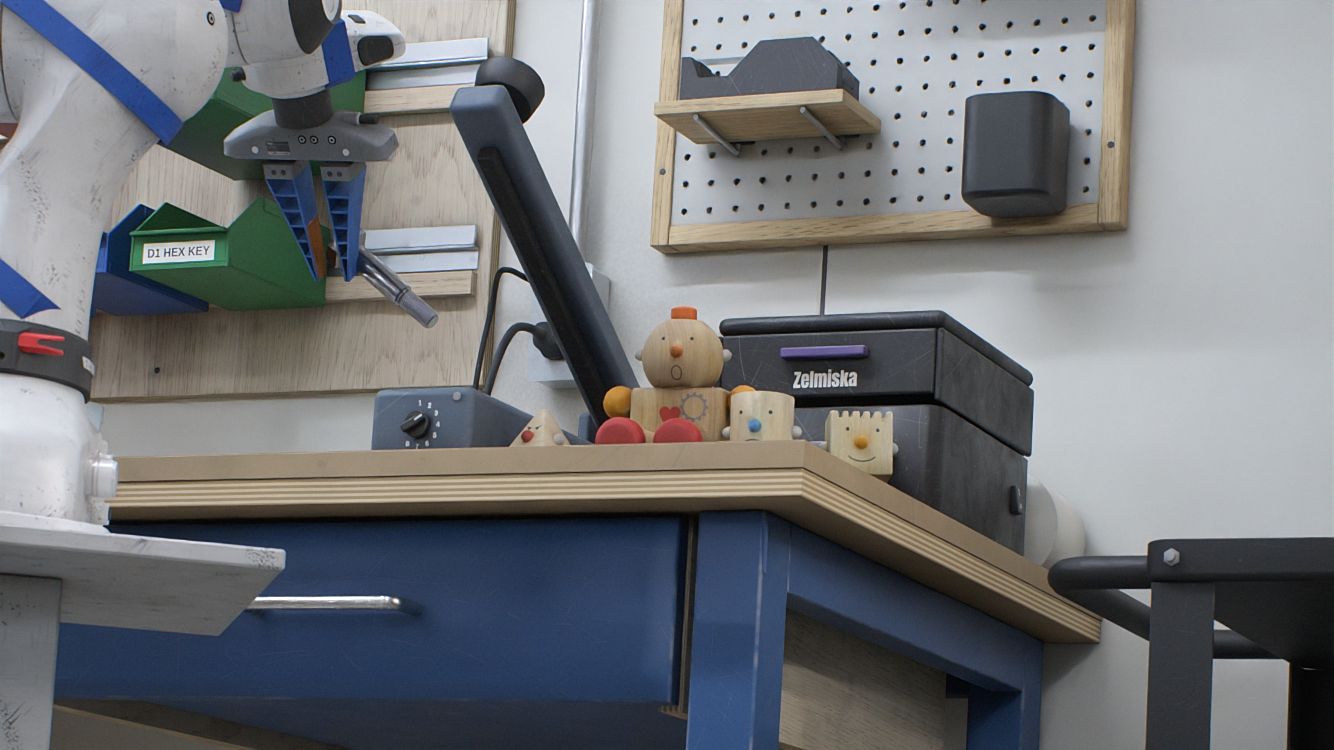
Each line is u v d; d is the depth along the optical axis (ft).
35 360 6.764
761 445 7.515
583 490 7.681
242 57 8.518
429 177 10.606
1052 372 9.729
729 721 7.601
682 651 7.745
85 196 6.910
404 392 8.198
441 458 7.840
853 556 8.157
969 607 8.936
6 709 6.711
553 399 10.375
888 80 9.995
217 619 7.264
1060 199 9.586
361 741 9.434
